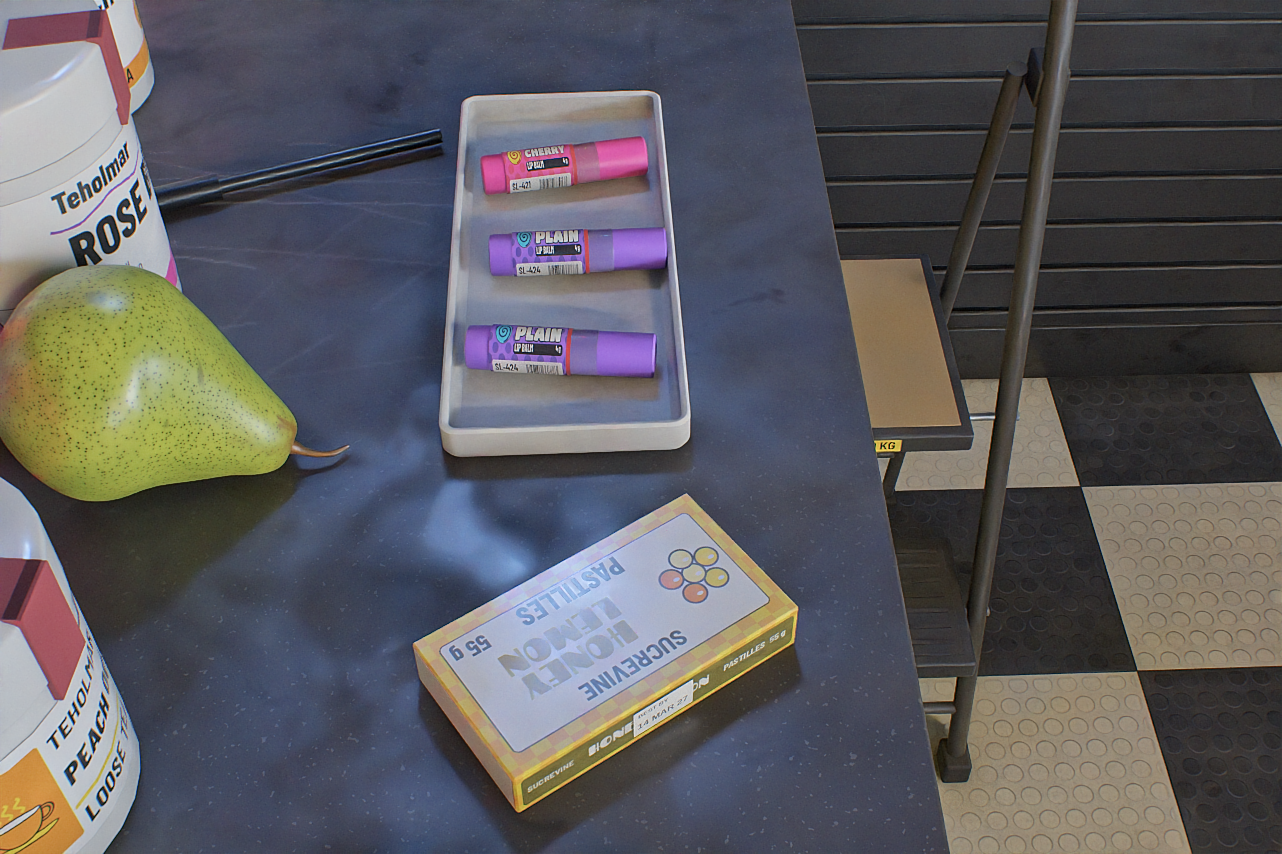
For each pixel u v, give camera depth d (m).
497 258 0.551
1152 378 2.133
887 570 0.468
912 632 1.524
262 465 0.485
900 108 1.798
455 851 0.401
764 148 0.625
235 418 0.472
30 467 0.457
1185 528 1.937
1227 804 1.655
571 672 0.421
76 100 0.458
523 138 0.625
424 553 0.474
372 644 0.449
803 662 0.444
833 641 0.449
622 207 0.591
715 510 0.486
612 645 0.427
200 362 0.462
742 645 0.428
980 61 1.752
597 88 0.657
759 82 0.660
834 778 0.416
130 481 0.460
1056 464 2.018
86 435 0.441
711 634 0.429
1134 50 1.745
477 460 0.502
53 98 0.450
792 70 0.666
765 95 0.653
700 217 0.593
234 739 0.426
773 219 0.591
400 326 0.549
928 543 1.607
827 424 0.512
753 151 0.623
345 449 0.502
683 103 0.649
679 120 0.640
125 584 0.466
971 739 1.719
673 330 0.532
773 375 0.529
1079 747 1.710
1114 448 2.038
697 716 0.431
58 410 0.439
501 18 0.699
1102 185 1.889
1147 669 1.784
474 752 0.420
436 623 0.455
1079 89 1.783
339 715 0.432
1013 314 1.355
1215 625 1.828
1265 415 2.080
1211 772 1.684
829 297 0.558
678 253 0.577
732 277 0.567
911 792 0.413
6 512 0.358
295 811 0.410
